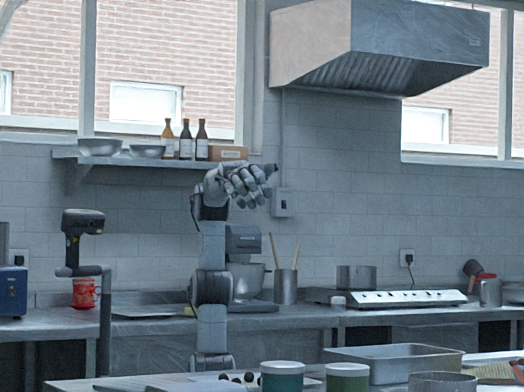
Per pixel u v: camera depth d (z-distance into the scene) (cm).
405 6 467.9
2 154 440.8
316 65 472.9
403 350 294.9
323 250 522.0
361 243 533.6
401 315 457.6
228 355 314.5
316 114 520.0
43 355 441.1
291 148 512.6
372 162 537.1
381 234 539.9
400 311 467.2
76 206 457.2
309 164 517.8
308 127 517.6
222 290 316.0
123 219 468.3
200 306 316.1
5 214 441.5
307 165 517.3
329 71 512.1
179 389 217.5
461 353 278.6
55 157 447.1
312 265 518.7
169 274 479.6
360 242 533.3
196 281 316.0
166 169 478.9
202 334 314.5
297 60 485.3
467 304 511.4
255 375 271.2
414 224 550.7
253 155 501.5
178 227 481.9
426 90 525.6
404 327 459.2
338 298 455.3
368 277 486.3
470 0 582.2
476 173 572.2
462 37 484.5
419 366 272.1
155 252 476.1
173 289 480.6
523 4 602.2
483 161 586.8
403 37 467.3
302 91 515.8
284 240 510.5
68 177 454.4
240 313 442.0
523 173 589.7
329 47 465.1
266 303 450.6
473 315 478.3
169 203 479.6
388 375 266.8
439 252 559.2
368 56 514.9
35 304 446.2
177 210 481.6
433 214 557.1
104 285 366.4
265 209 505.2
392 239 543.5
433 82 521.5
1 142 440.5
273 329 424.9
